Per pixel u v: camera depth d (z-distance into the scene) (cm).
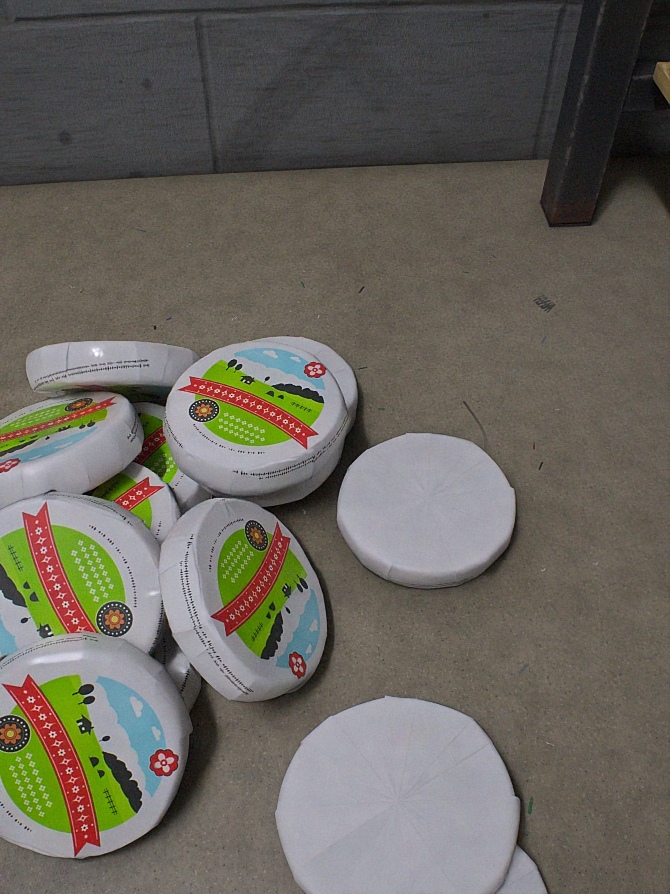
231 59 89.8
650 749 57.3
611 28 76.2
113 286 88.0
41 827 50.1
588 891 51.7
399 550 63.5
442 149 100.9
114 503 55.4
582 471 72.5
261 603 55.9
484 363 80.8
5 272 89.5
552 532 68.6
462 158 102.1
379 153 100.6
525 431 75.4
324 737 51.9
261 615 55.3
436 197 97.9
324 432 62.3
